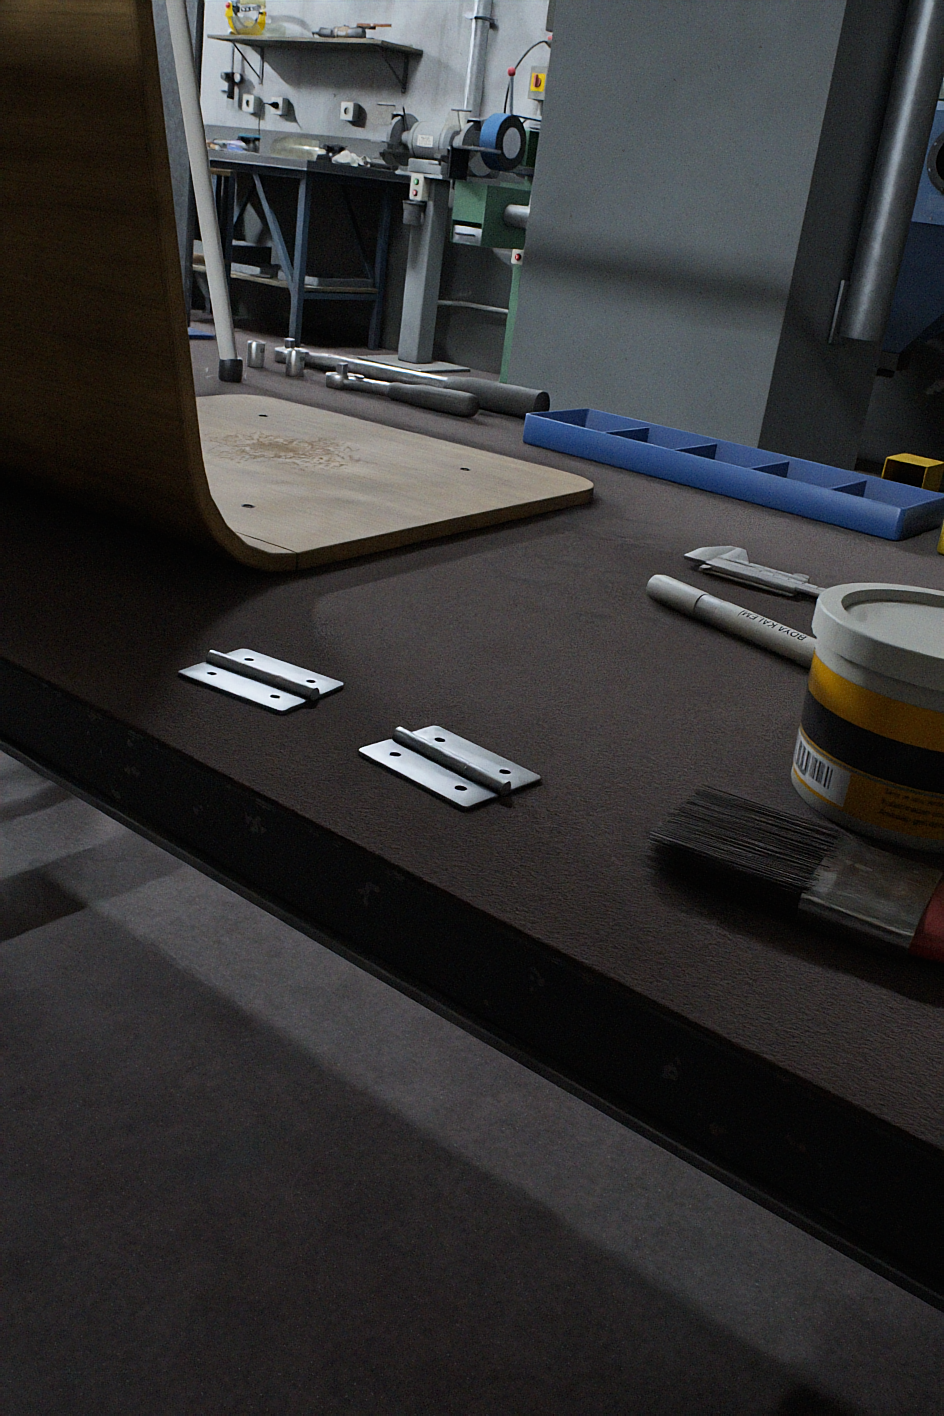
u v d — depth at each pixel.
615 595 0.755
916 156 2.680
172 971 1.321
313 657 0.598
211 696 0.540
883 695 0.467
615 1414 0.890
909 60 2.612
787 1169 0.354
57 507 0.789
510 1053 0.407
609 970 0.382
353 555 0.759
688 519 0.971
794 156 2.547
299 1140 1.112
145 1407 0.850
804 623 0.749
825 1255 1.056
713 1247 1.051
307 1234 1.013
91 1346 0.890
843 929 0.409
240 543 0.675
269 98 6.557
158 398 0.616
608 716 0.574
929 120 2.672
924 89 2.622
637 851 0.456
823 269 2.718
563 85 2.835
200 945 1.371
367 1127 1.138
